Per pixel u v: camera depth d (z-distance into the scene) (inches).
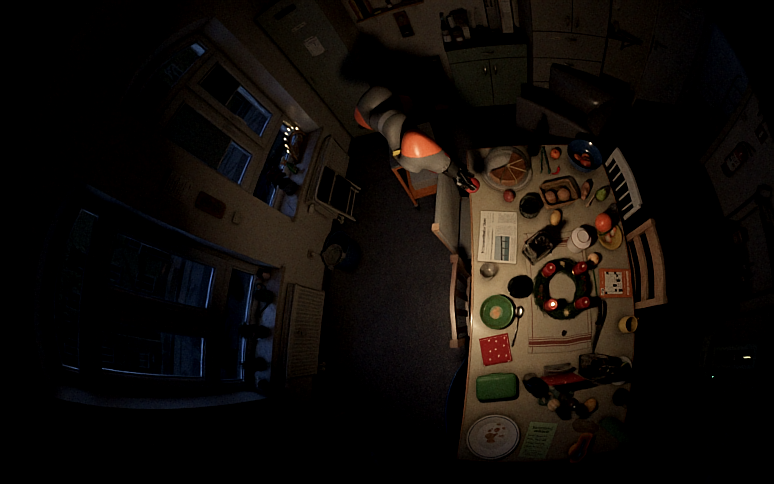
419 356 71.10
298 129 85.06
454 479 51.93
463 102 88.70
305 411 71.81
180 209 38.92
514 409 33.89
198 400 38.93
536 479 42.34
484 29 62.24
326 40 59.43
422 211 86.98
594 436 25.05
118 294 26.57
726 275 28.20
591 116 46.84
